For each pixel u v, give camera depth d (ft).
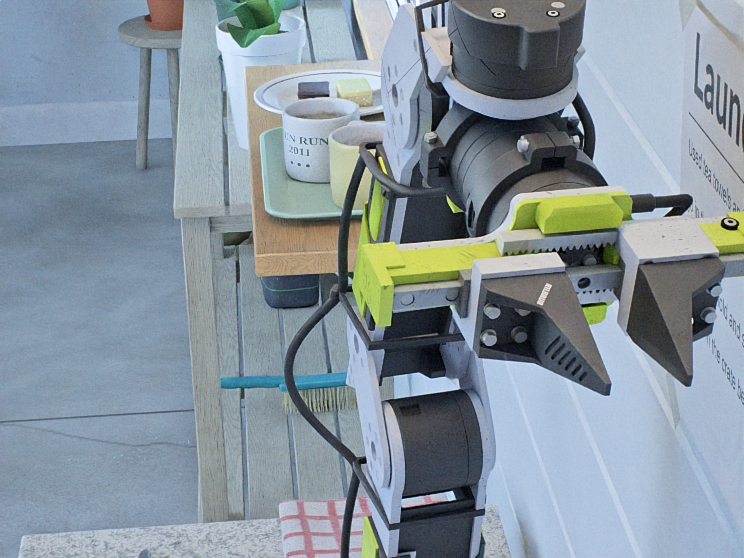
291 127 7.457
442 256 2.683
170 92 17.114
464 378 3.735
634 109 3.931
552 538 5.404
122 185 17.690
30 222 16.850
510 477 6.247
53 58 18.631
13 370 13.985
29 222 16.850
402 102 3.101
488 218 2.807
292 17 10.282
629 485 4.216
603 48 4.229
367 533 3.792
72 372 13.924
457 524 3.729
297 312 13.010
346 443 11.195
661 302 2.601
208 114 10.892
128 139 18.947
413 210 3.471
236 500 10.598
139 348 14.283
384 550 3.735
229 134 10.540
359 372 3.677
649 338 2.636
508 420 6.218
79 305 15.080
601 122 4.299
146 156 17.926
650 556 4.031
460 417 3.603
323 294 13.289
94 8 18.477
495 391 6.518
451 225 3.533
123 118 18.861
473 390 3.671
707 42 3.223
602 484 4.547
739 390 3.148
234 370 12.175
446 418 3.598
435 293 2.646
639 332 2.668
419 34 2.938
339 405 11.591
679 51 3.499
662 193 3.707
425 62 2.934
